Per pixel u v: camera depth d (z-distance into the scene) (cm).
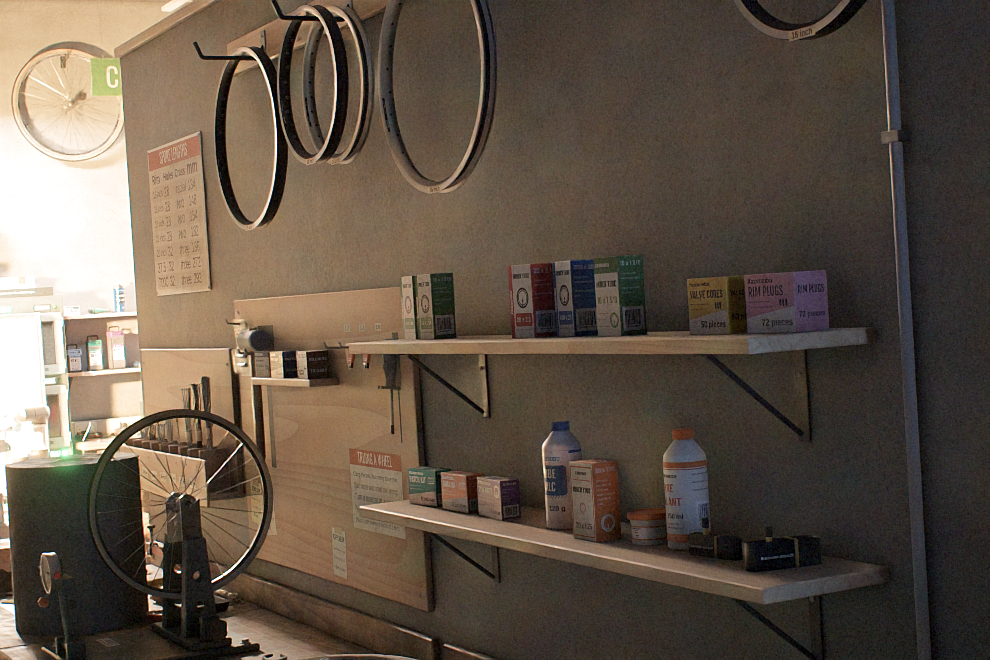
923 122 194.0
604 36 253.7
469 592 306.9
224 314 418.8
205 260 427.8
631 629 258.0
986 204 186.1
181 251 445.1
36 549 382.2
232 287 412.1
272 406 387.9
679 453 225.6
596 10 255.3
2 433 846.9
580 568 270.6
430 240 311.7
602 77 255.0
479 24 267.5
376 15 326.4
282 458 384.4
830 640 215.3
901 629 203.2
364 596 350.9
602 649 266.1
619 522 240.6
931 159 193.3
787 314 202.1
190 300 442.4
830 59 207.9
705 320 214.8
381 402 332.6
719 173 230.0
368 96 318.8
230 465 417.4
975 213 187.7
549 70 268.9
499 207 286.9
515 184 281.4
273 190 361.2
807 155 213.0
